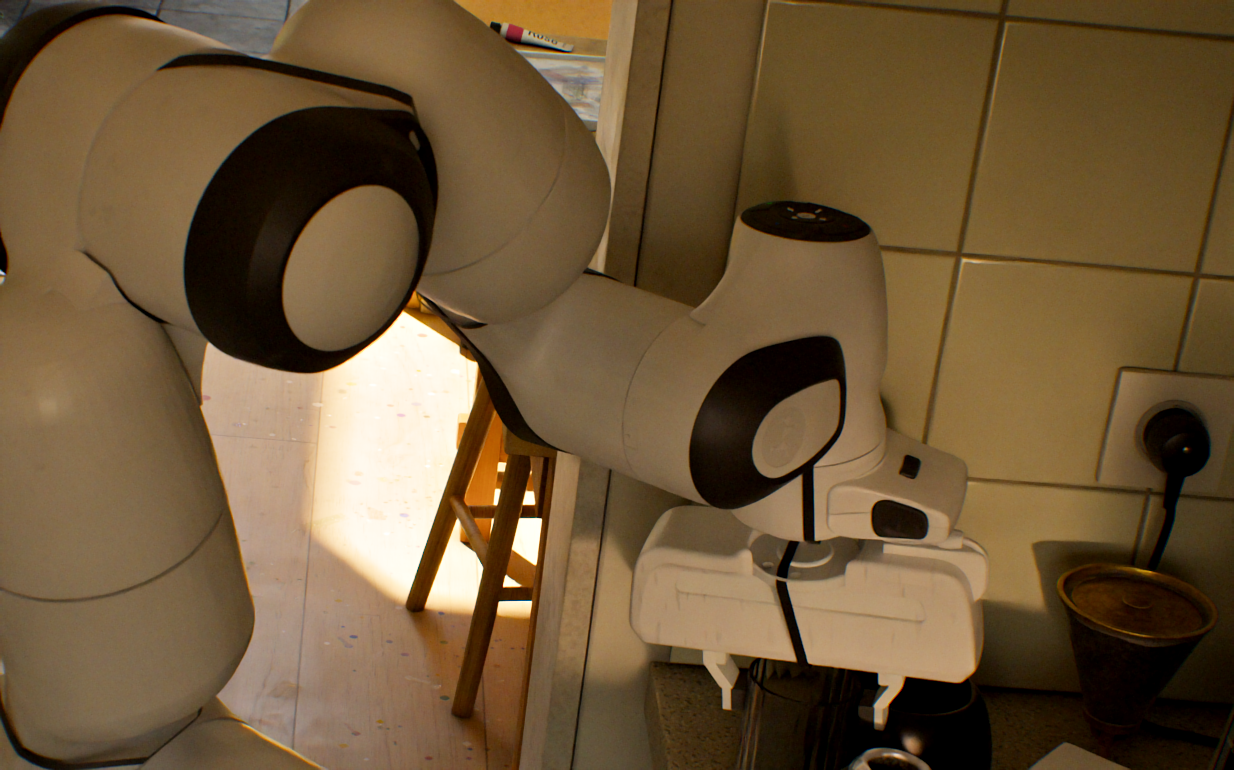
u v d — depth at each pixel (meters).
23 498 1.054
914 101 1.615
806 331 1.382
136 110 1.040
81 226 1.056
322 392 4.438
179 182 1.017
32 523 1.060
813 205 1.430
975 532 1.737
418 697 3.532
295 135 1.010
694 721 1.705
